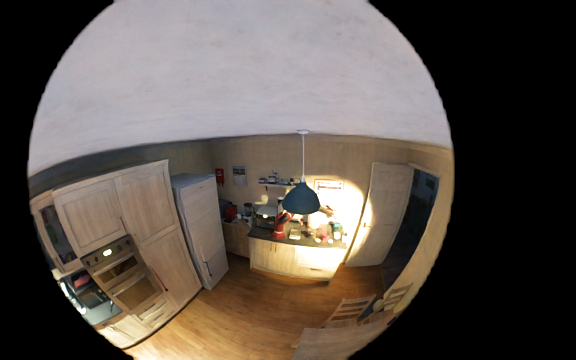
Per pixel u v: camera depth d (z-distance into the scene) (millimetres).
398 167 1222
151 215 1188
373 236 1562
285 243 1832
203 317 1301
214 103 210
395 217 1320
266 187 2459
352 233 1868
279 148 2213
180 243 1504
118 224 866
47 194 321
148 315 848
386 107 136
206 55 74
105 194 781
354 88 111
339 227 1803
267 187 2455
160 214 1286
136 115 184
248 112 308
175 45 55
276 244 1927
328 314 1065
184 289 1461
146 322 766
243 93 171
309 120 432
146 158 1642
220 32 51
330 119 371
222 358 612
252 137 2323
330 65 79
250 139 2375
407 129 248
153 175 1217
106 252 686
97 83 56
